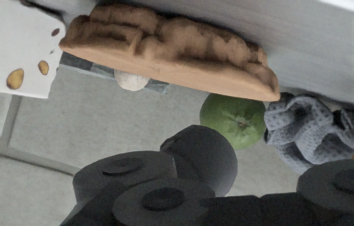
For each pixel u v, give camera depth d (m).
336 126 0.387
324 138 0.433
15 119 0.629
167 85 0.499
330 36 0.179
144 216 0.076
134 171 0.093
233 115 0.489
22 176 0.630
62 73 0.629
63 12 0.330
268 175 0.643
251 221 0.074
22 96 0.628
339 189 0.075
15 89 0.322
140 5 0.225
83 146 0.632
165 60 0.214
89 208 0.080
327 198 0.073
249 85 0.220
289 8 0.157
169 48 0.214
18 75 0.322
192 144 0.108
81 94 0.631
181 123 0.636
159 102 0.635
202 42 0.214
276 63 0.285
